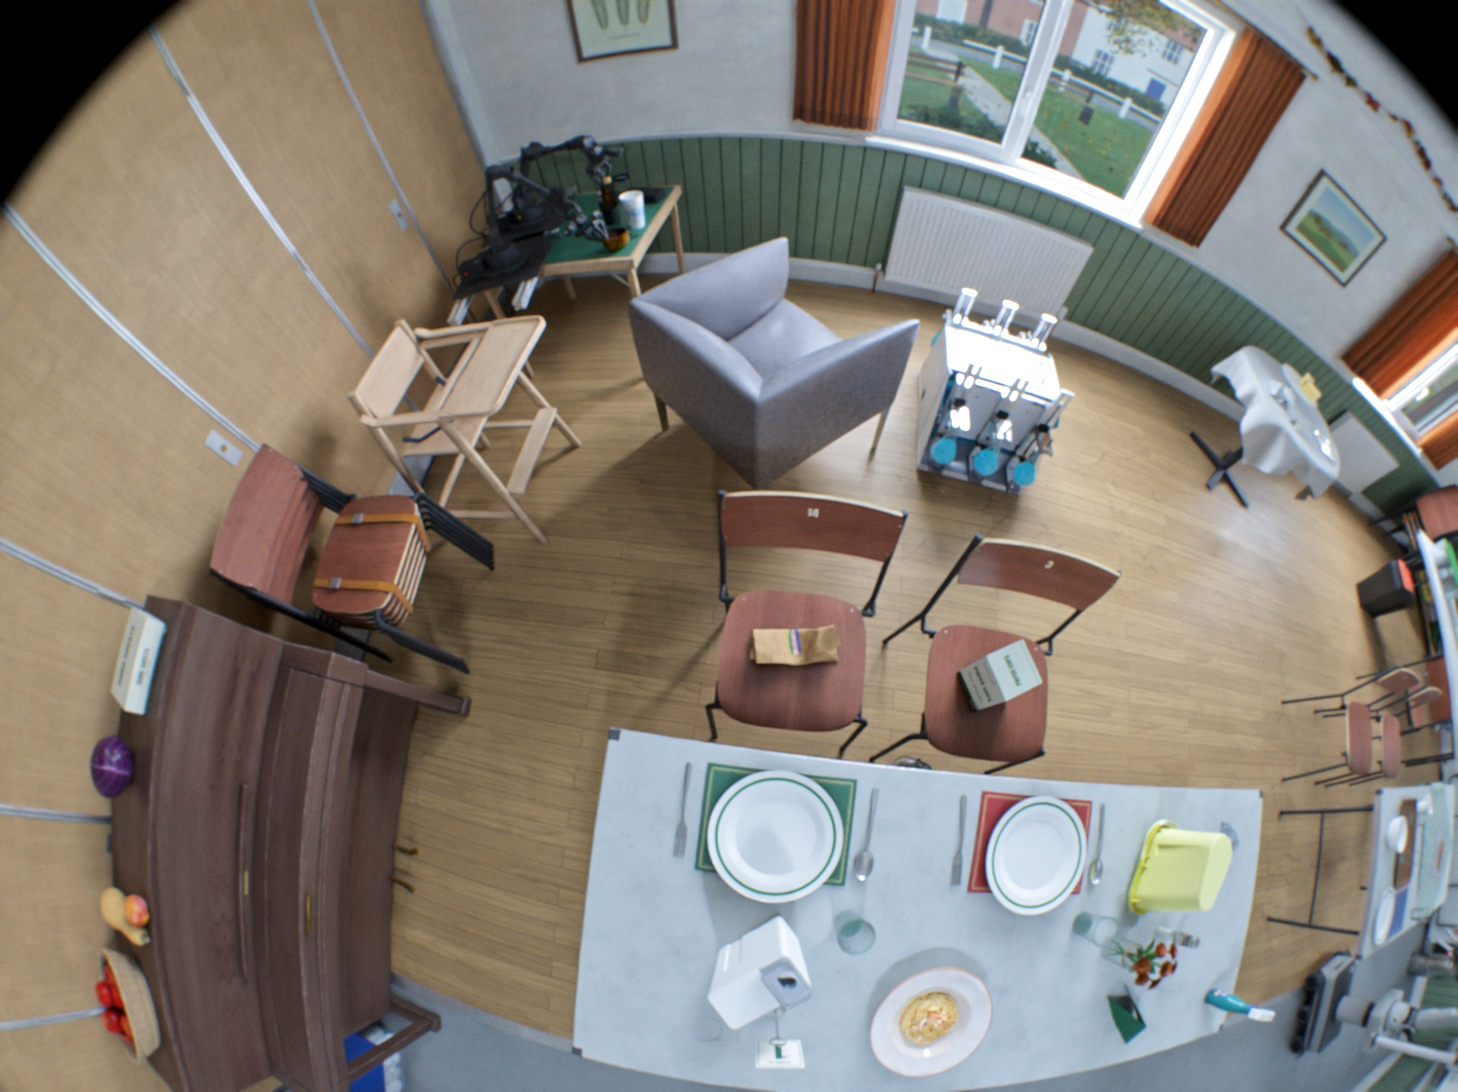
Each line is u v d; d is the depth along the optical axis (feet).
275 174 1.663
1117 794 3.096
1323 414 5.444
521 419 6.749
